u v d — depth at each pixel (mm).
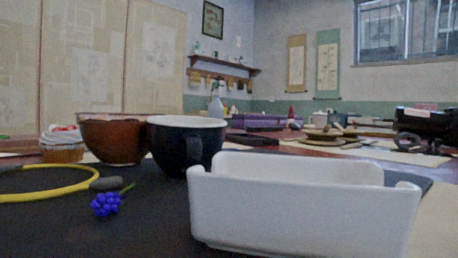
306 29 3419
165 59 2878
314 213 109
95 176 243
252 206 117
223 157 188
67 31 2093
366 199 102
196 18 3224
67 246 121
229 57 3564
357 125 2353
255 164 184
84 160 352
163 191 225
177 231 149
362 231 105
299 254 114
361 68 2907
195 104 3327
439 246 139
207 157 259
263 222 116
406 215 99
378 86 2773
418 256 128
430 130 689
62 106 2124
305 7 3410
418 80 2473
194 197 125
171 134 241
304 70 3455
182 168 254
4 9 1767
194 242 137
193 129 241
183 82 3095
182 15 2995
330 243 109
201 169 141
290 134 990
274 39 3816
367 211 103
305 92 3475
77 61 2182
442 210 197
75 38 2149
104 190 216
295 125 1274
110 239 133
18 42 1842
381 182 142
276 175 180
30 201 177
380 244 103
